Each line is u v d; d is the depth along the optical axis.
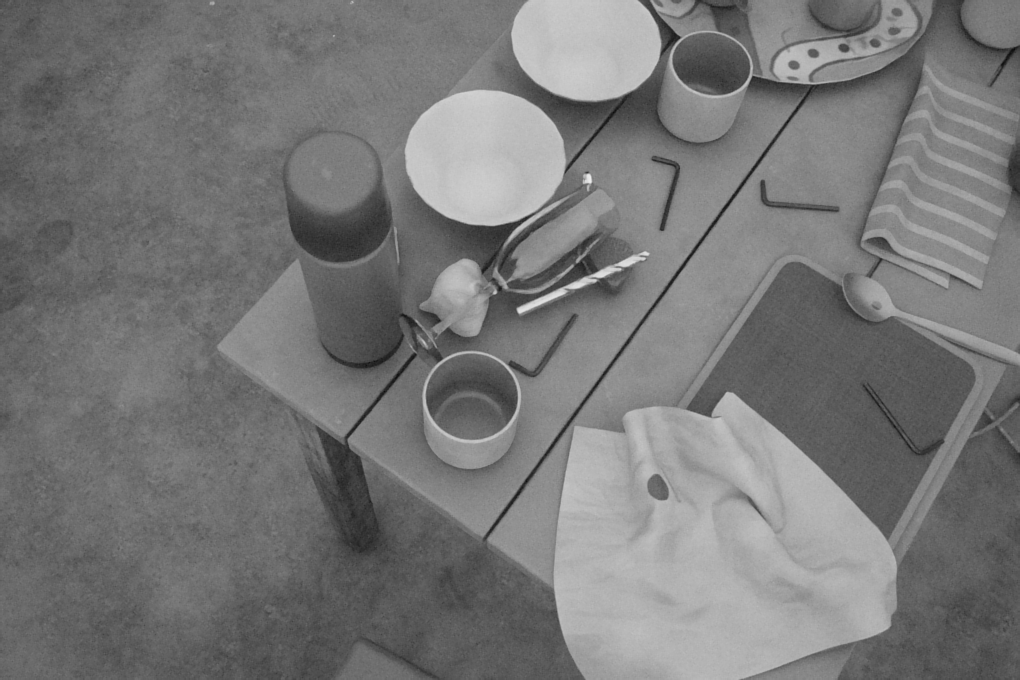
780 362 0.965
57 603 1.569
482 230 1.013
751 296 0.996
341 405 0.933
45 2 2.028
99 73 1.965
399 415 0.932
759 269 1.008
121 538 1.613
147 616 1.567
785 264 1.007
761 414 0.943
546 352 0.963
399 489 1.663
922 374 0.966
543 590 1.608
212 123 1.930
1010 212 1.047
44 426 1.680
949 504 1.693
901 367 0.968
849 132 1.079
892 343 0.978
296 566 1.607
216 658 1.547
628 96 1.086
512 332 0.970
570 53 1.100
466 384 0.938
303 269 0.811
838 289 0.999
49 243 1.815
